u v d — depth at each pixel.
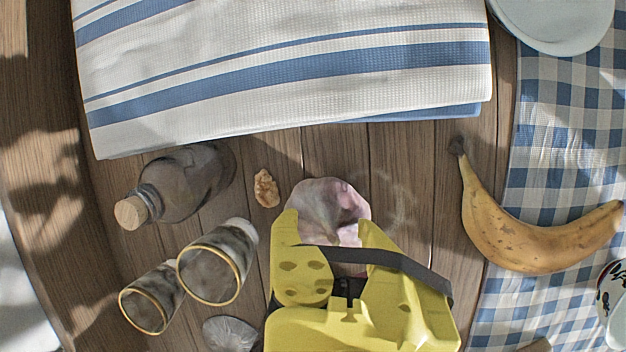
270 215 0.232
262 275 0.249
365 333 0.085
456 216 0.208
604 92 0.159
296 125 0.143
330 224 0.177
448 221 0.210
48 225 0.203
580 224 0.172
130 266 0.277
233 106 0.144
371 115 0.137
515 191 0.193
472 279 0.220
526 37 0.124
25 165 0.183
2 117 0.161
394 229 0.219
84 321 0.226
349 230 0.185
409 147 0.201
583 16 0.122
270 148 0.217
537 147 0.182
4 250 0.173
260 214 0.233
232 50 0.137
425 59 0.122
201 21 0.136
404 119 0.146
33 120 0.190
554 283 0.206
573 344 0.218
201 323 0.280
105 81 0.152
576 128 0.171
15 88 0.170
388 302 0.092
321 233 0.180
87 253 0.243
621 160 0.168
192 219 0.246
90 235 0.249
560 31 0.138
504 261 0.176
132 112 0.154
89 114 0.161
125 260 0.276
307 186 0.193
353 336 0.086
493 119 0.185
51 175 0.209
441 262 0.220
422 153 0.200
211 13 0.134
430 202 0.209
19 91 0.174
